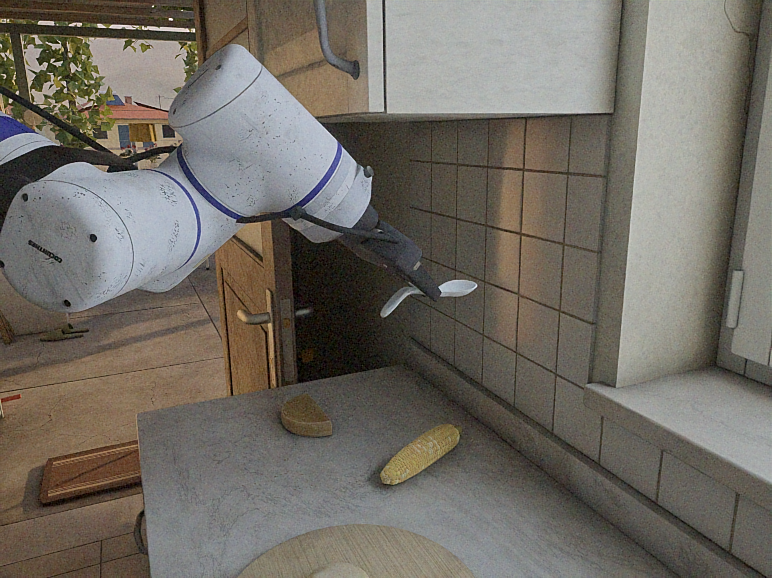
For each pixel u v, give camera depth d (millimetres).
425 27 624
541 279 911
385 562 723
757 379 820
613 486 799
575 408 873
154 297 5376
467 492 887
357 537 768
